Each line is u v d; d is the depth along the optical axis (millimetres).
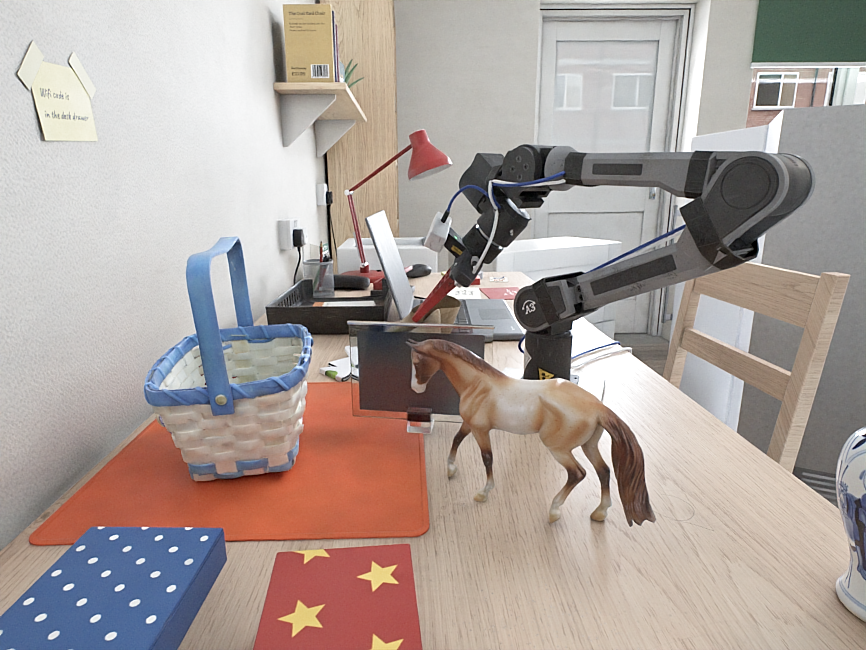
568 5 3228
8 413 486
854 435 370
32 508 515
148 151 758
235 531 468
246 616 378
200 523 480
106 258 648
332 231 2256
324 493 525
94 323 622
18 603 325
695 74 3257
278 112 1541
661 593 395
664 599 389
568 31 3333
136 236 721
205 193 971
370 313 1078
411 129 3218
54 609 320
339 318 1082
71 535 465
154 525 477
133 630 305
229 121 1110
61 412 560
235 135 1148
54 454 548
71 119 583
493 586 403
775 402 1648
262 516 489
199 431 511
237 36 1172
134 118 720
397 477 552
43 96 538
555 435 449
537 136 3450
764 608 380
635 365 891
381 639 291
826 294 912
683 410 713
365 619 304
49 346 543
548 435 453
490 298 1418
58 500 521
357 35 2252
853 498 356
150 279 759
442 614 378
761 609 379
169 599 327
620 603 386
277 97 1531
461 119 3211
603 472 470
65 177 573
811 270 1533
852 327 1518
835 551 438
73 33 590
